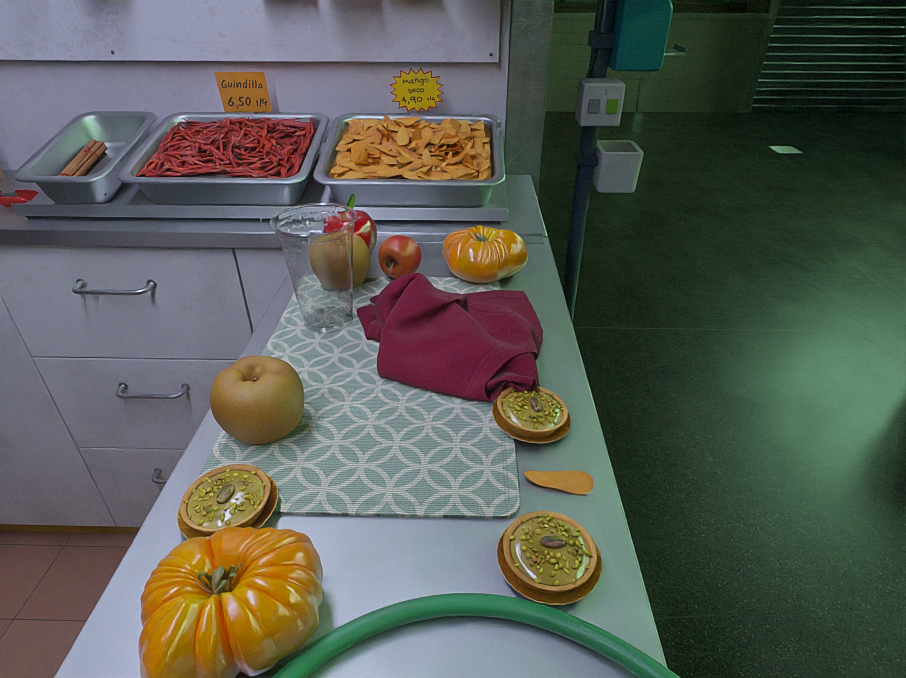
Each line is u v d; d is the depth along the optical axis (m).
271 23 1.062
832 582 1.414
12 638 1.295
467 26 1.057
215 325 1.091
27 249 1.011
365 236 0.826
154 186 0.980
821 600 1.374
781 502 1.621
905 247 3.046
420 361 0.620
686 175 4.045
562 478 0.507
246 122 1.095
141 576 0.430
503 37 1.084
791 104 5.661
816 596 1.383
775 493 1.648
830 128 5.159
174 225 0.990
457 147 1.002
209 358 1.135
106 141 1.161
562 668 0.375
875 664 1.250
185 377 1.163
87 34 1.080
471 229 0.834
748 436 1.844
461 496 0.489
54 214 0.998
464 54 1.083
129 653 0.382
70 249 1.009
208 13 1.056
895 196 3.695
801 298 2.590
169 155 0.998
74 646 0.386
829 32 5.299
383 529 0.465
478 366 0.609
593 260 2.911
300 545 0.395
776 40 5.345
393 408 0.584
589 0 5.530
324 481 0.503
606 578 0.429
